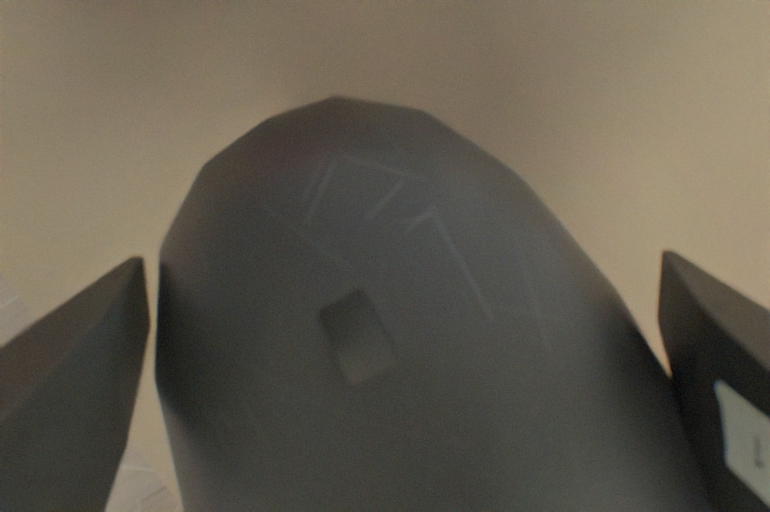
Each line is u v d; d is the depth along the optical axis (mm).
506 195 114
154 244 197
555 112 197
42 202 194
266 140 119
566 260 112
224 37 192
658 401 108
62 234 195
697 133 200
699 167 201
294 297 104
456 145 119
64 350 99
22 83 191
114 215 195
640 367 109
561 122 198
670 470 103
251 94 194
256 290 106
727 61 198
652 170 200
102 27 190
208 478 105
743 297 105
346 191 109
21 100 191
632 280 203
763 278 205
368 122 118
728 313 102
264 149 118
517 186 118
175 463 113
